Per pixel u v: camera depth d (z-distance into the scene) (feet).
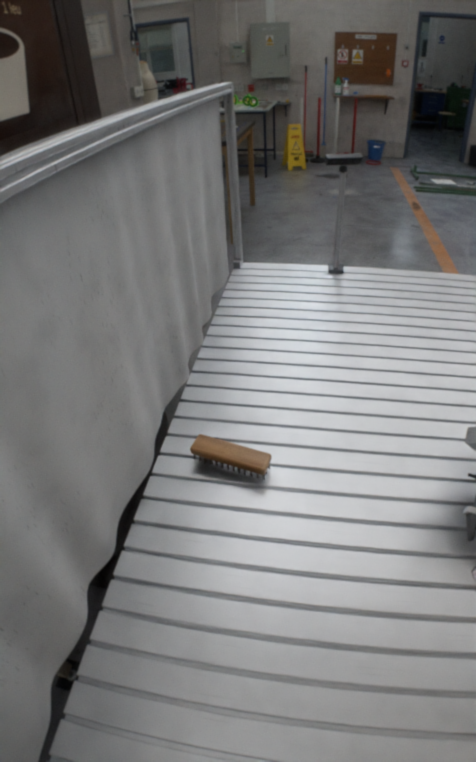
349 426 3.126
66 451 1.894
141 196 2.509
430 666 1.869
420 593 2.156
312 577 2.278
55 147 1.369
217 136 4.131
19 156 1.232
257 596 2.210
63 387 1.856
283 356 3.811
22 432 1.611
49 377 1.731
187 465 2.922
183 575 2.318
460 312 4.271
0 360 1.438
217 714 1.775
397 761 1.576
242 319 4.315
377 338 3.962
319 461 2.894
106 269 2.158
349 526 2.503
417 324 4.121
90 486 2.148
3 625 1.522
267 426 3.168
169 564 2.372
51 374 1.746
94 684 1.911
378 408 3.253
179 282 3.412
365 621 2.070
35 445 1.692
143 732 1.718
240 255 5.207
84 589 2.216
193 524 2.568
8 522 1.498
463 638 1.951
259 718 1.785
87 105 2.777
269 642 2.022
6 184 1.185
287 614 2.127
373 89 18.271
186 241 3.359
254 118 20.143
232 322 4.280
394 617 2.107
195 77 19.159
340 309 4.384
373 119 19.207
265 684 1.870
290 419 3.212
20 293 1.492
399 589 2.185
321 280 4.895
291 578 2.278
